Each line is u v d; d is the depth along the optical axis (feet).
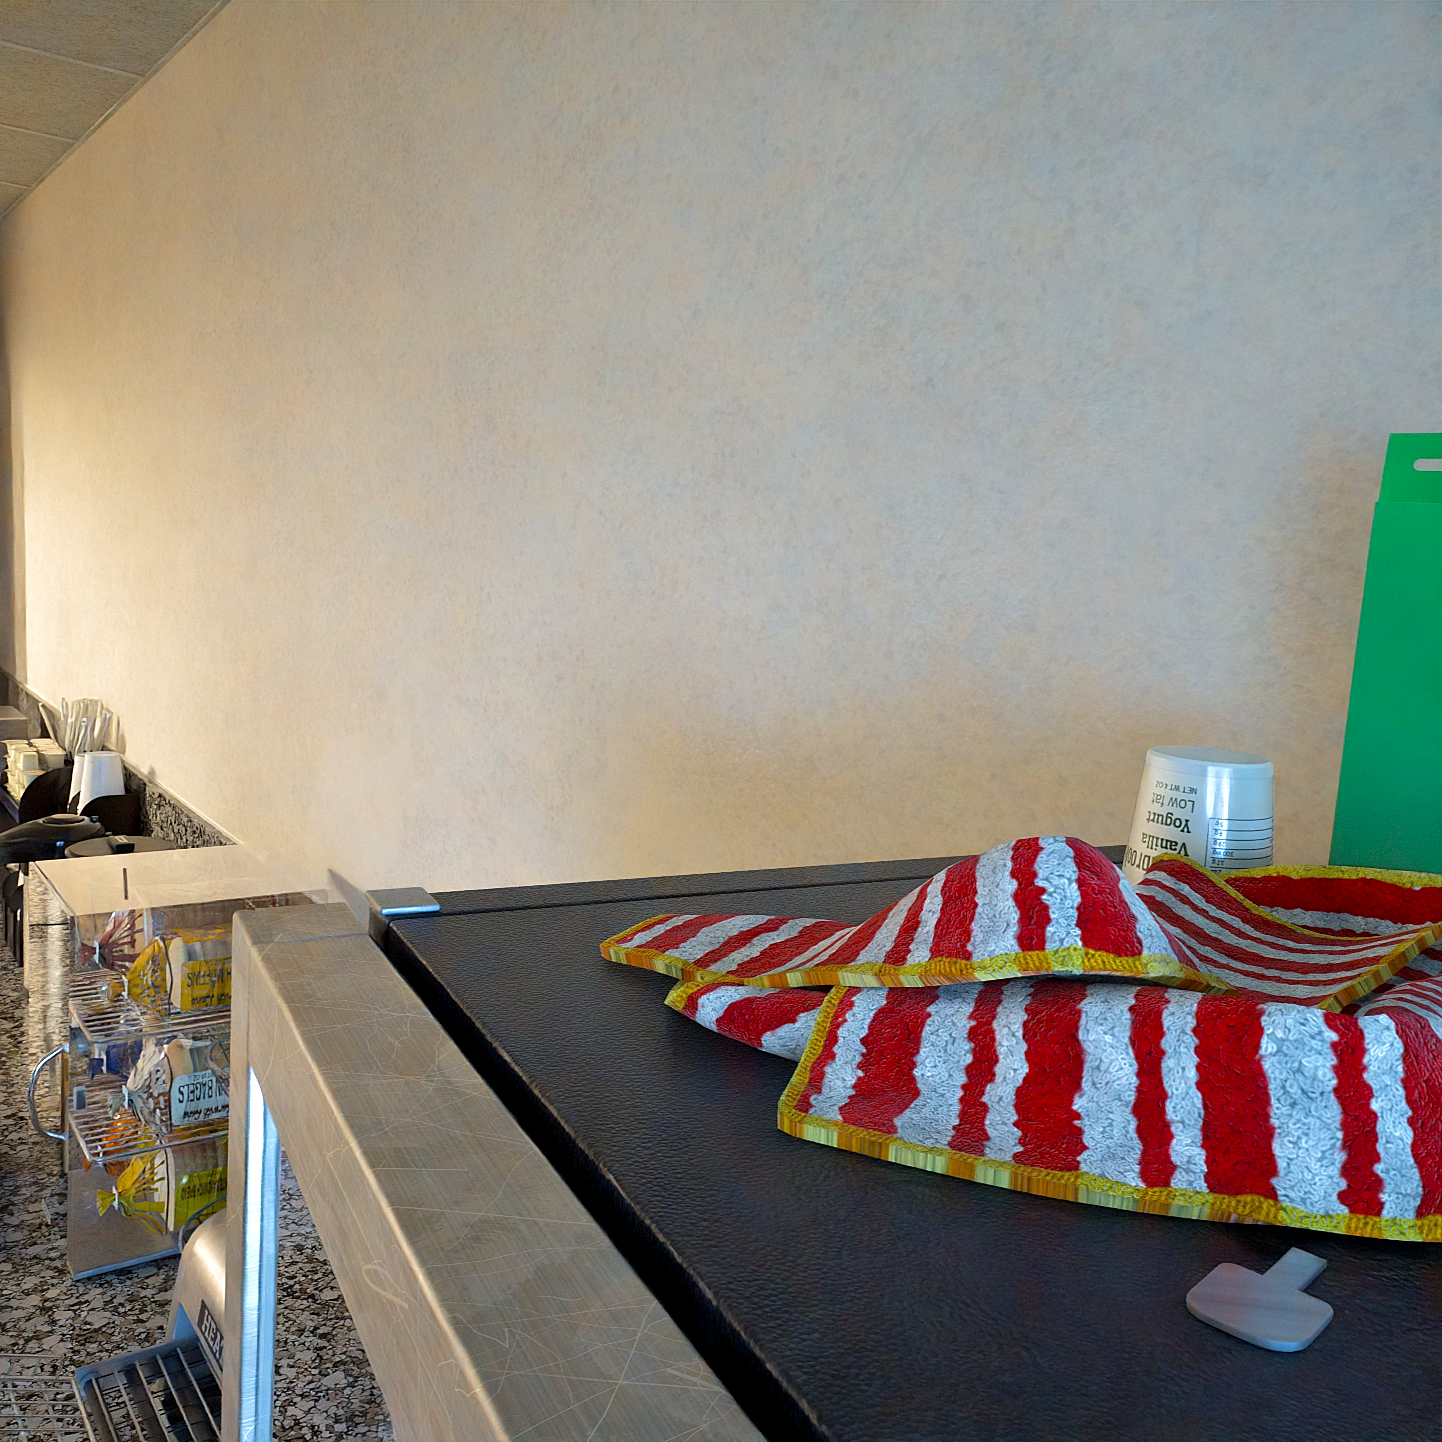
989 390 2.803
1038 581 2.710
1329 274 2.202
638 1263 0.943
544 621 4.425
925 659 2.979
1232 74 2.335
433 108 4.996
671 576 3.800
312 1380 1.594
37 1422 4.450
